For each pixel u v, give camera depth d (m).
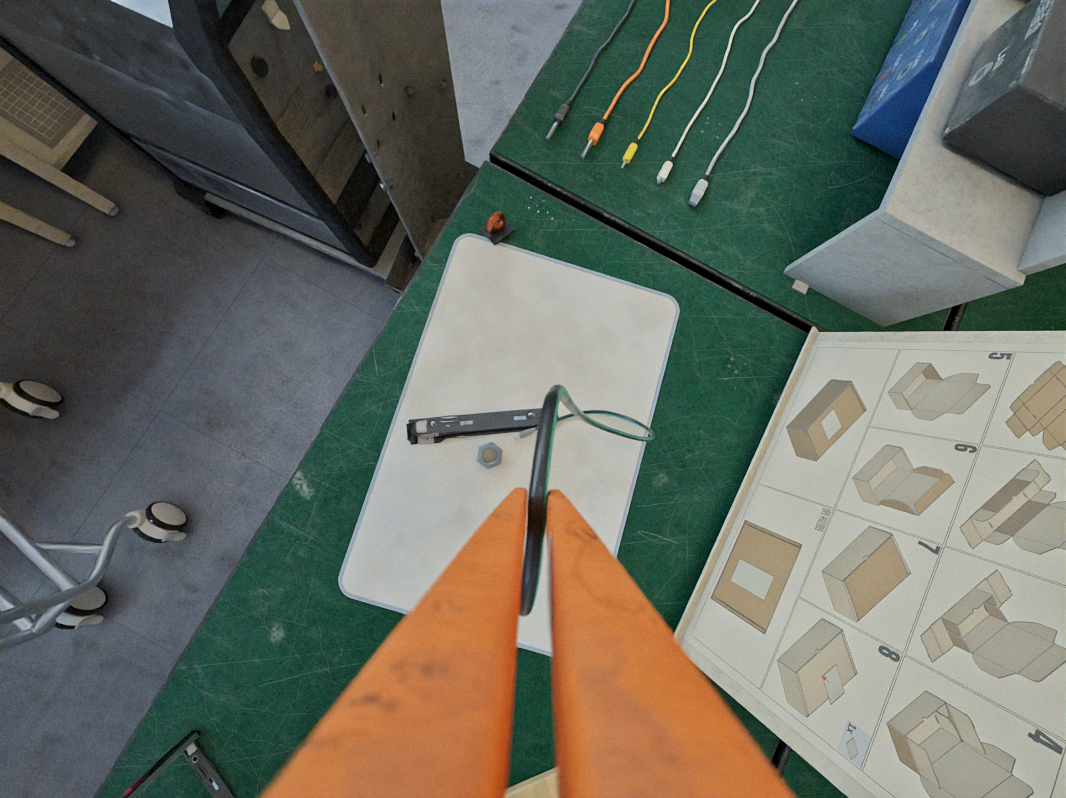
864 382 0.482
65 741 1.136
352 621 0.497
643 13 0.625
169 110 0.762
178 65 0.631
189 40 0.568
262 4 0.623
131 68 0.678
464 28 1.477
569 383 0.546
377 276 1.347
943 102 0.448
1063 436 0.344
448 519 0.516
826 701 0.375
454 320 0.547
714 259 0.582
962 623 0.336
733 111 0.613
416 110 0.844
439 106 0.849
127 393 1.257
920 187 0.433
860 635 0.379
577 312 0.559
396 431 0.525
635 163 0.593
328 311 1.324
